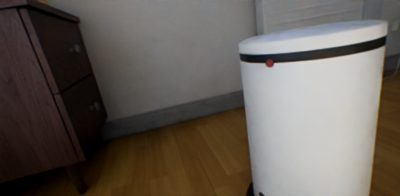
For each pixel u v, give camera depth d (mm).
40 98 577
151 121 1143
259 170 482
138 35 1021
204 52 1118
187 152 864
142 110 1129
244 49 414
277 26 1059
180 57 1096
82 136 673
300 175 403
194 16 1055
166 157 855
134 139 1069
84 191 722
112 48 1011
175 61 1096
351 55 317
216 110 1213
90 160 938
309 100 349
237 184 641
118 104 1092
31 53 543
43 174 892
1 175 611
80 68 816
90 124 775
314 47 320
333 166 378
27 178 883
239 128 989
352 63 321
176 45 1075
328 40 312
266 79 381
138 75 1073
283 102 372
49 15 644
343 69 323
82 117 713
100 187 741
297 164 398
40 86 569
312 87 340
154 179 732
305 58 329
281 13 1044
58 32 683
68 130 619
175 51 1082
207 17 1071
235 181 655
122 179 764
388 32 1353
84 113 741
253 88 418
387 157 642
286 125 383
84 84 817
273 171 440
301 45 325
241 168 709
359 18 1154
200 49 1108
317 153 375
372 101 355
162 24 1031
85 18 950
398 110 899
